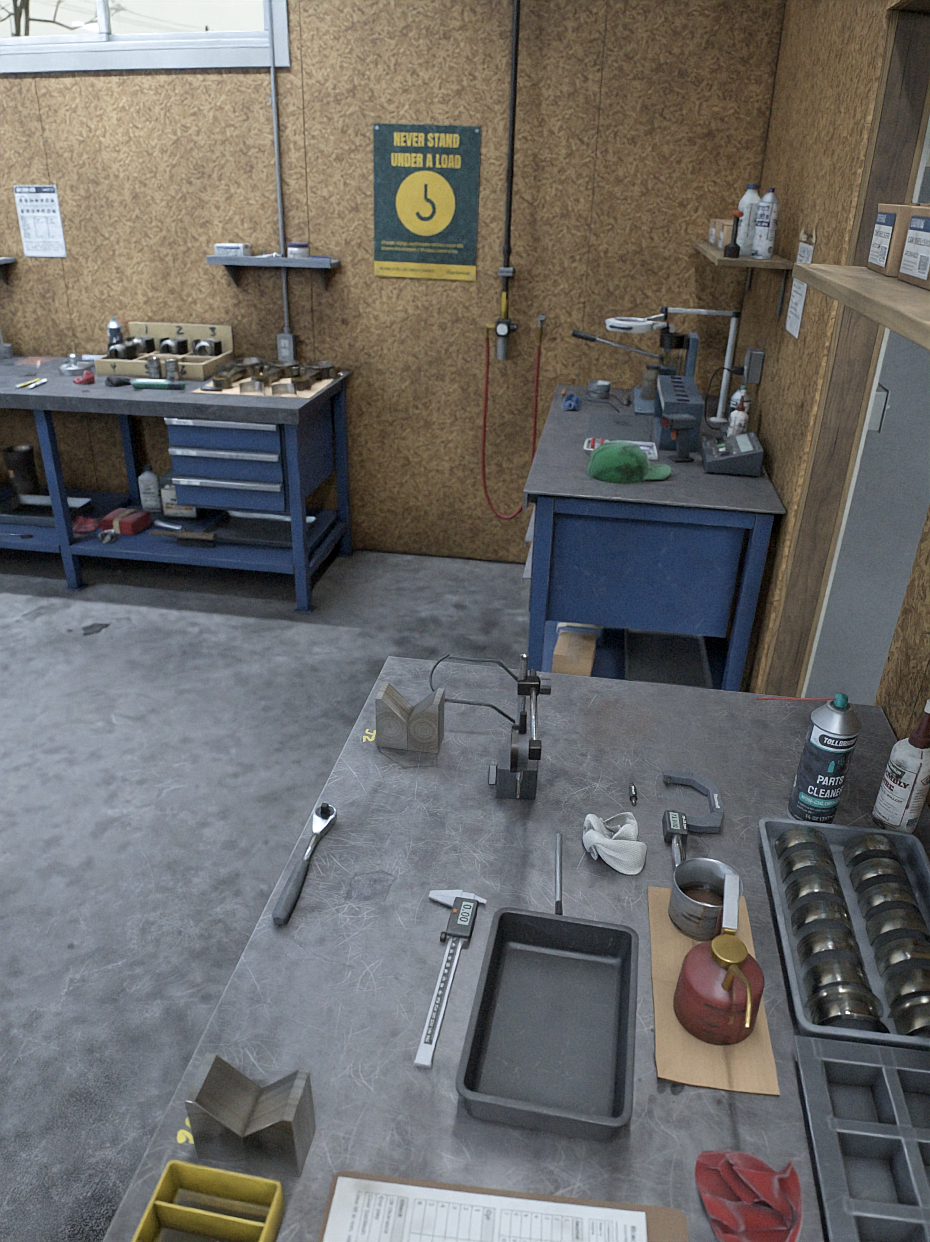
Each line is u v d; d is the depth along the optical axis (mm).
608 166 3421
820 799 1188
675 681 2928
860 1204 725
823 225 2263
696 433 2885
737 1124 823
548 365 3819
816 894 1097
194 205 3737
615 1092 843
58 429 4336
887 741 1415
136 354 3795
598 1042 899
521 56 3291
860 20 2019
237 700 3116
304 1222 732
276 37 3377
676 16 3149
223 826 2514
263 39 3460
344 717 3039
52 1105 1727
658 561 2621
